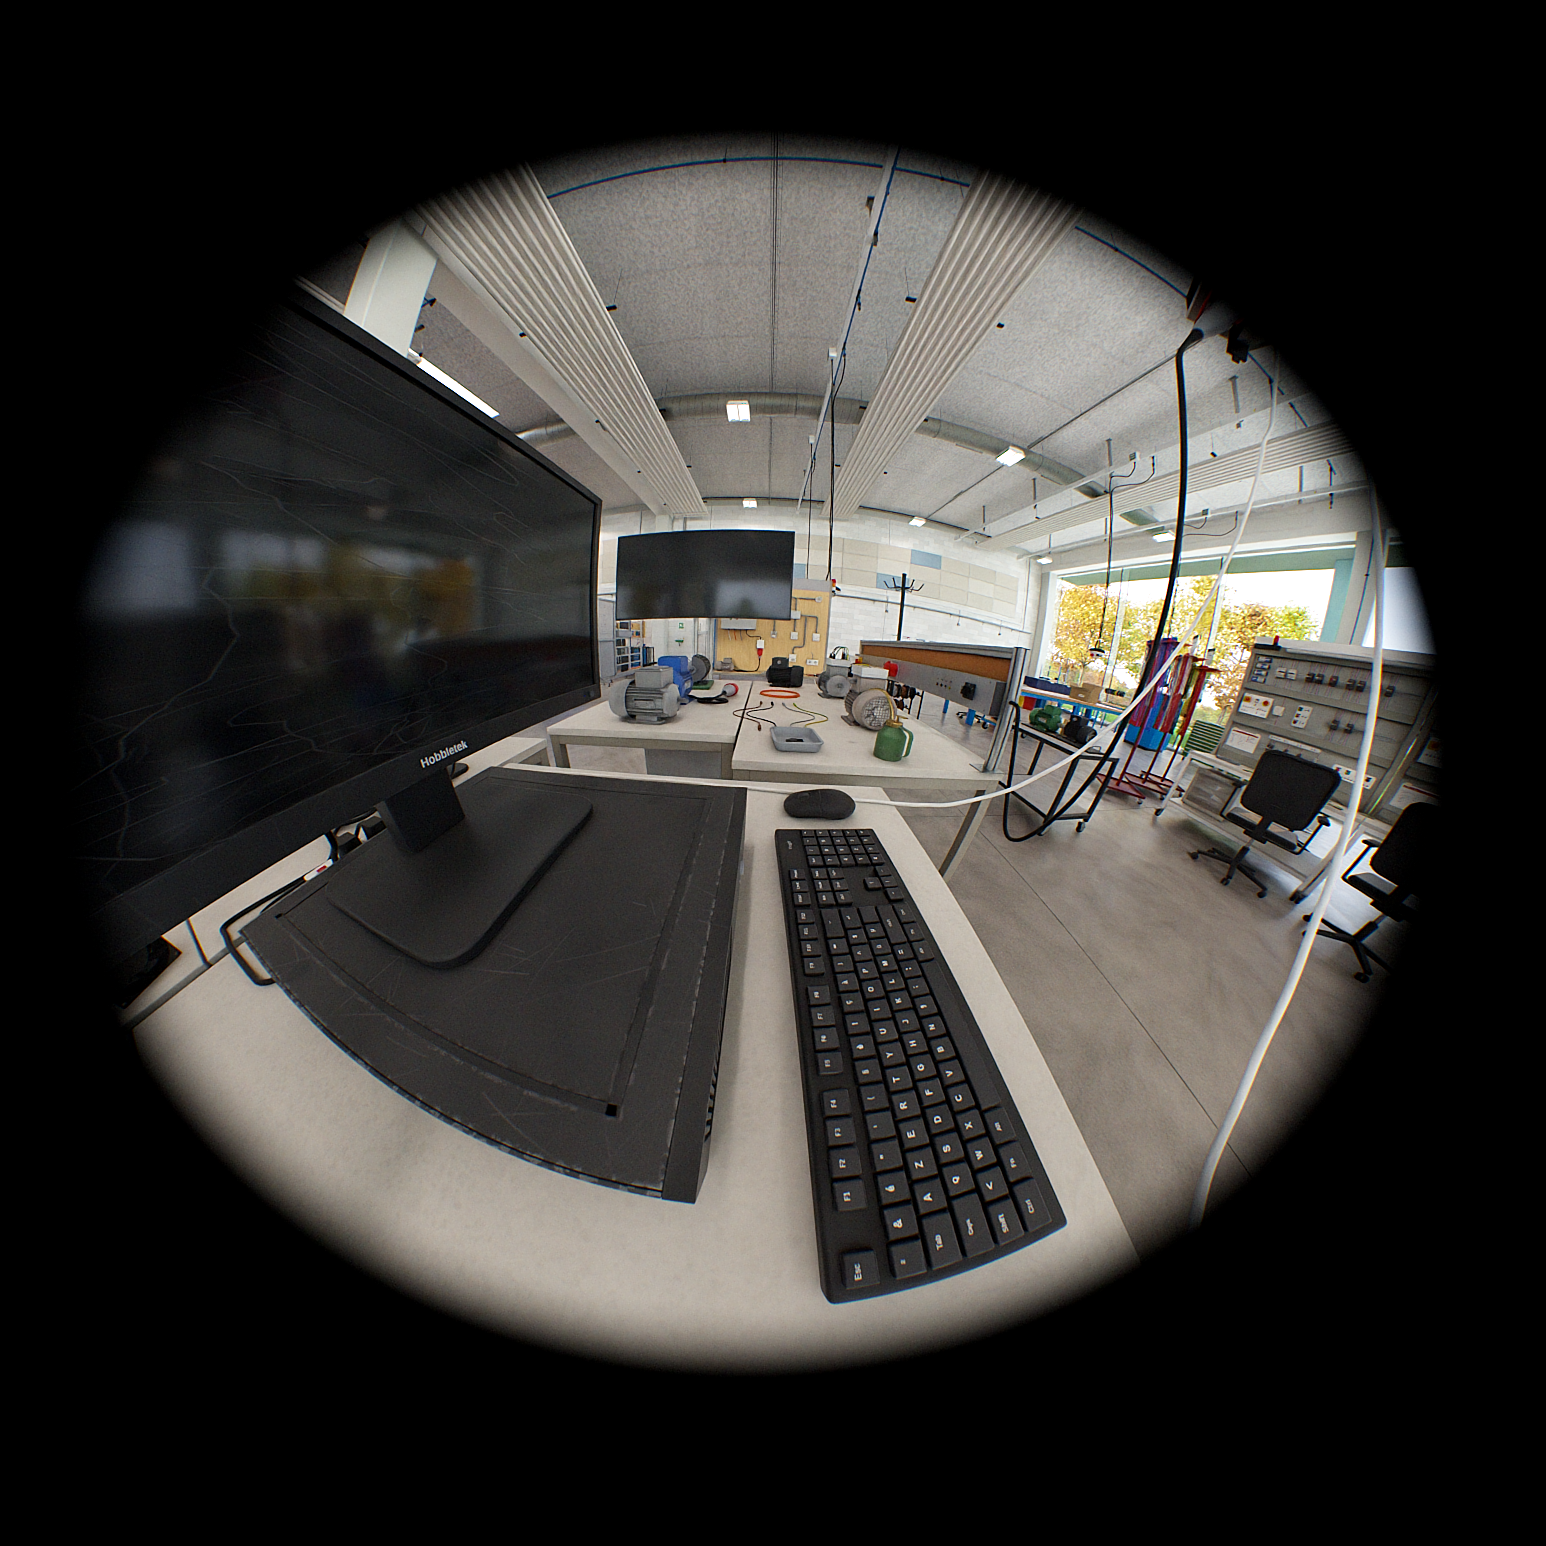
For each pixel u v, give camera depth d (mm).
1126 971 509
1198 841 1039
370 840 179
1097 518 3349
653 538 2037
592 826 264
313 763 73
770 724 959
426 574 120
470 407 82
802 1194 53
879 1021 149
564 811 264
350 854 154
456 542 132
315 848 219
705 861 232
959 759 728
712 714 1055
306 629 61
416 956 96
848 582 8857
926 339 1191
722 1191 55
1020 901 986
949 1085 96
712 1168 68
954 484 5037
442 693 157
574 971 127
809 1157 72
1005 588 8207
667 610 2297
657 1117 62
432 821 190
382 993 73
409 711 132
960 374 1802
